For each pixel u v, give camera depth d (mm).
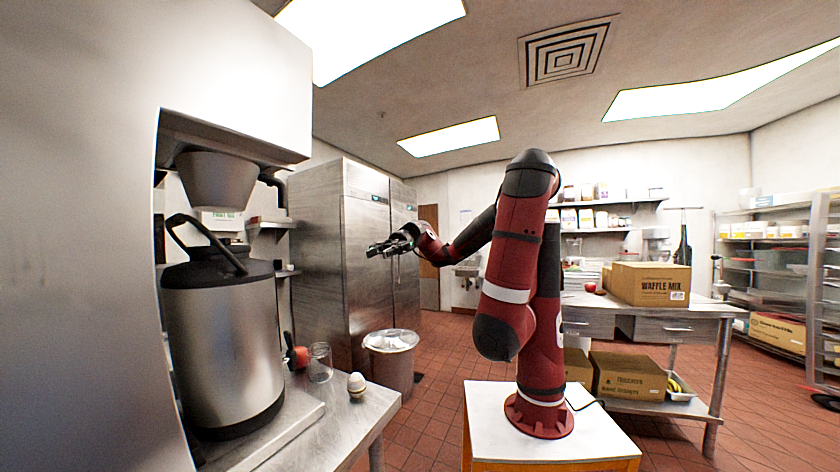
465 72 1529
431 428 1395
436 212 3919
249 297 386
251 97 338
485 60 1403
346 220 1751
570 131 2369
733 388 1238
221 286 348
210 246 374
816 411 1072
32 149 143
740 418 1021
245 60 322
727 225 1868
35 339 143
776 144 1636
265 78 357
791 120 1564
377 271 2120
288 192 2103
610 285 1384
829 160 1421
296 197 2039
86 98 165
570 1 901
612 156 2628
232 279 361
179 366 329
